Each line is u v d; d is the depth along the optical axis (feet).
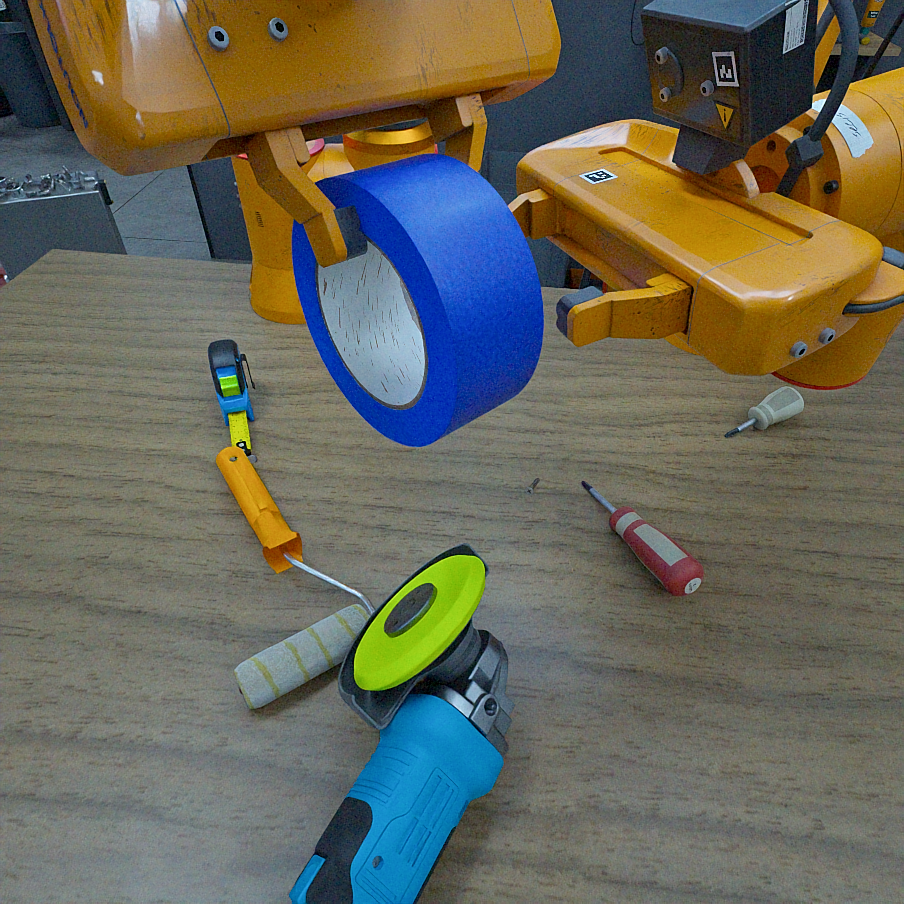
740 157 0.940
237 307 2.960
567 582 1.856
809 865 1.346
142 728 1.529
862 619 1.784
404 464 2.208
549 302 3.043
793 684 1.639
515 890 1.302
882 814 1.421
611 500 2.099
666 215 0.925
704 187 0.990
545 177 1.098
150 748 1.495
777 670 1.666
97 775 1.451
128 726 1.532
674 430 2.365
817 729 1.555
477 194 0.787
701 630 1.748
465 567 1.412
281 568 1.869
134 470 2.165
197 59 0.629
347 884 1.115
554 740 1.522
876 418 2.436
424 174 0.787
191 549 1.922
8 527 1.975
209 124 0.641
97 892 1.292
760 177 1.060
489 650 1.414
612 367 2.657
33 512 2.021
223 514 2.026
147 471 2.162
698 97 0.879
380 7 0.740
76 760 1.475
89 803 1.409
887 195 0.976
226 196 8.802
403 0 0.756
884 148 0.947
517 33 0.859
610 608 1.794
